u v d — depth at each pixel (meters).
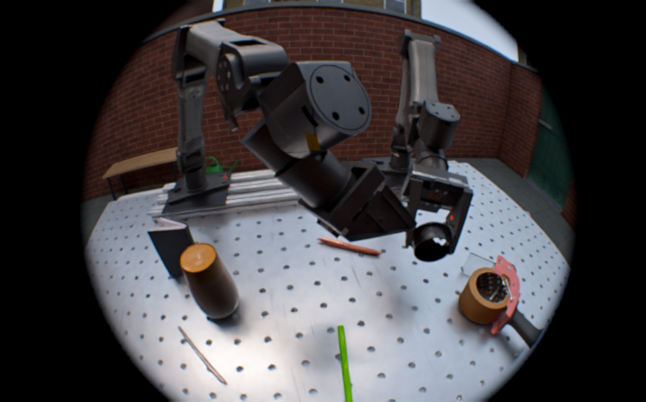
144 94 1.859
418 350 0.320
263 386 0.269
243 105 0.207
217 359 0.294
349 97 0.169
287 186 0.246
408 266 0.472
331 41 2.120
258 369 0.292
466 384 0.249
